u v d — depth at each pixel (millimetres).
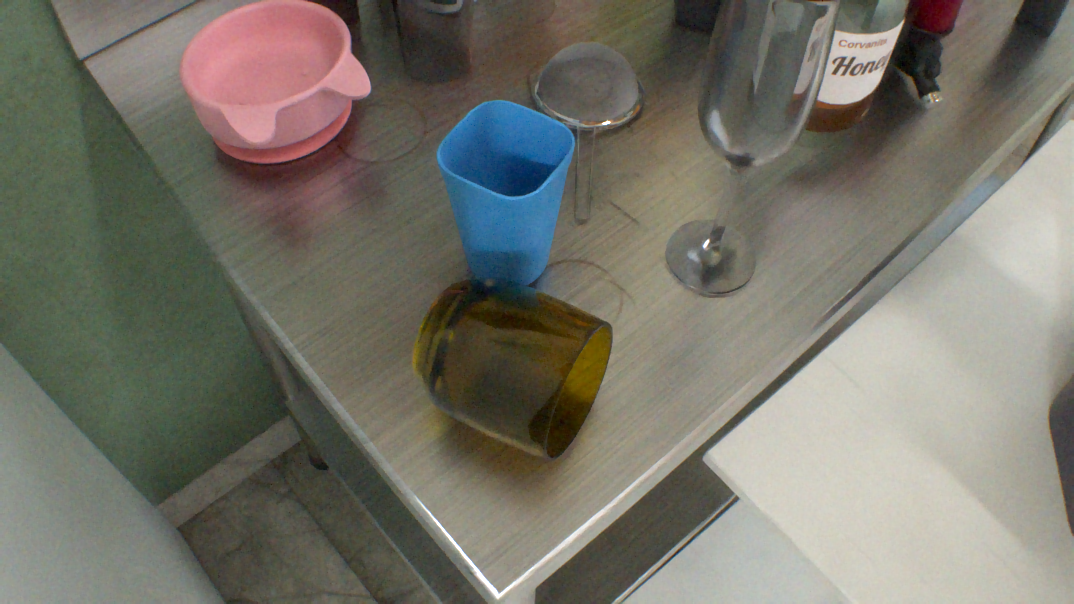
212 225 544
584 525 441
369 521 1235
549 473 456
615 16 675
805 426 521
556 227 550
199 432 1109
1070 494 486
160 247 853
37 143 669
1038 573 467
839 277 535
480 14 671
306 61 597
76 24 612
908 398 533
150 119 599
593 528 444
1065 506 490
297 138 556
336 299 514
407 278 524
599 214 557
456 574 975
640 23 671
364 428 467
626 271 532
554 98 594
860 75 537
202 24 662
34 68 623
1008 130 622
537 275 517
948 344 557
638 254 540
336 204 556
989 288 585
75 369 871
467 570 429
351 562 1199
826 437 517
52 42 620
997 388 539
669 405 481
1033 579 465
